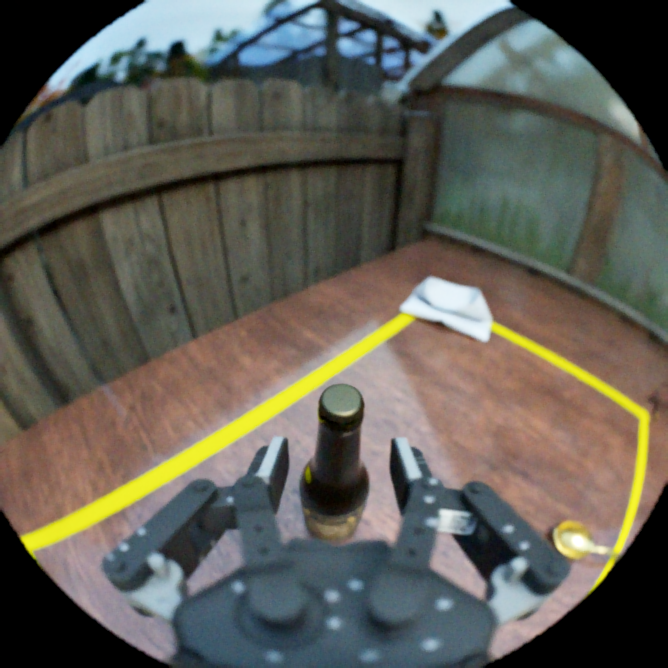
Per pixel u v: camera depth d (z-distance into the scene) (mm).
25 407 365
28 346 393
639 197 517
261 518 77
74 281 479
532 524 261
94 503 268
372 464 356
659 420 329
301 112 689
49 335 469
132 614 158
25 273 380
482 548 80
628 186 539
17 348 333
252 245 797
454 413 420
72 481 283
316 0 1307
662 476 210
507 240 1000
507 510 77
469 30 614
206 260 713
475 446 369
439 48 752
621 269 686
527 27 433
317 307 658
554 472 316
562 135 652
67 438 339
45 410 407
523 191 867
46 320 453
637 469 267
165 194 556
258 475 109
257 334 575
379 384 472
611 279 732
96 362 585
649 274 591
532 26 406
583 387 445
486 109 804
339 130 813
